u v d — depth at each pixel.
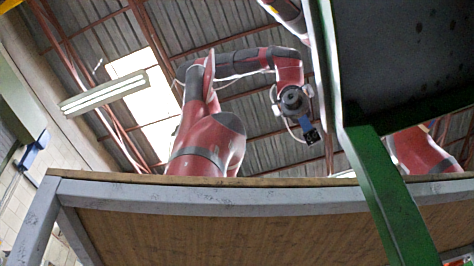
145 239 0.484
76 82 4.237
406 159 0.686
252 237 0.471
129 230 0.467
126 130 5.336
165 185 0.388
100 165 5.418
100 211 0.435
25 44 4.015
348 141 0.362
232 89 4.819
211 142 0.611
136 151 5.605
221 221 0.440
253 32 4.099
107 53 4.449
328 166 5.740
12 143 3.341
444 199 0.372
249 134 5.404
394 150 0.728
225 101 4.886
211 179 0.392
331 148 4.986
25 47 4.006
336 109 0.388
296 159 5.798
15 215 3.146
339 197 0.368
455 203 0.435
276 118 5.160
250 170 6.017
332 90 0.383
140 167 5.639
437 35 0.324
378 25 0.329
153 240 0.484
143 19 3.811
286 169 6.039
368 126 0.360
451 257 0.570
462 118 4.984
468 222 0.497
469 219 0.487
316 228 0.457
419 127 0.649
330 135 4.793
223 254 0.512
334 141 5.517
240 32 4.169
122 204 0.369
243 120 5.205
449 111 0.353
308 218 0.436
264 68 0.912
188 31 4.196
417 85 0.382
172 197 0.369
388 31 0.332
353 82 0.388
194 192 0.376
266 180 0.392
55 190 0.366
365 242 0.502
